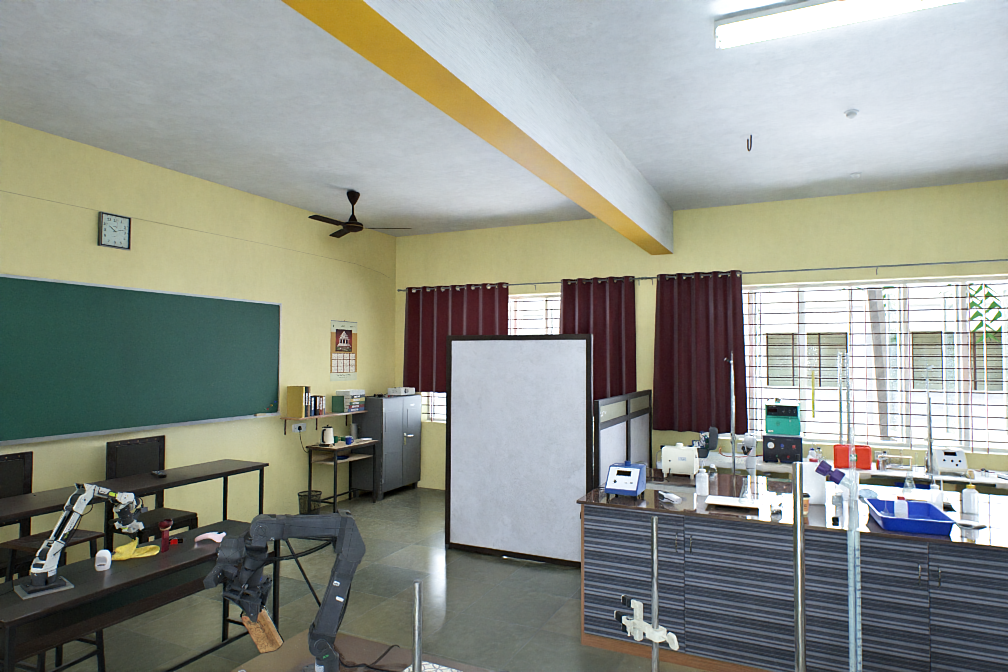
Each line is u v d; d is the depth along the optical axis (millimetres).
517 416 5628
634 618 1136
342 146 5089
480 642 3953
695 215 7166
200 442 5992
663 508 3743
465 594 4749
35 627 2838
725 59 3574
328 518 1737
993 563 3057
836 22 3008
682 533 3693
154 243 5590
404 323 8832
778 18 3053
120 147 5137
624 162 5264
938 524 3197
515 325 8256
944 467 5648
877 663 3250
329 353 7648
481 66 2899
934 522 3201
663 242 6735
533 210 7289
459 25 2714
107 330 5183
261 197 6710
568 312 7673
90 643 3524
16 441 4566
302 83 3914
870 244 6406
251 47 3459
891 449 6264
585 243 7722
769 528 3492
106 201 5207
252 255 6590
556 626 4192
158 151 5234
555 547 5429
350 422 7989
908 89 3963
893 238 6321
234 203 6388
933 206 6184
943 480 5494
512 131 3333
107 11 3102
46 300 4766
